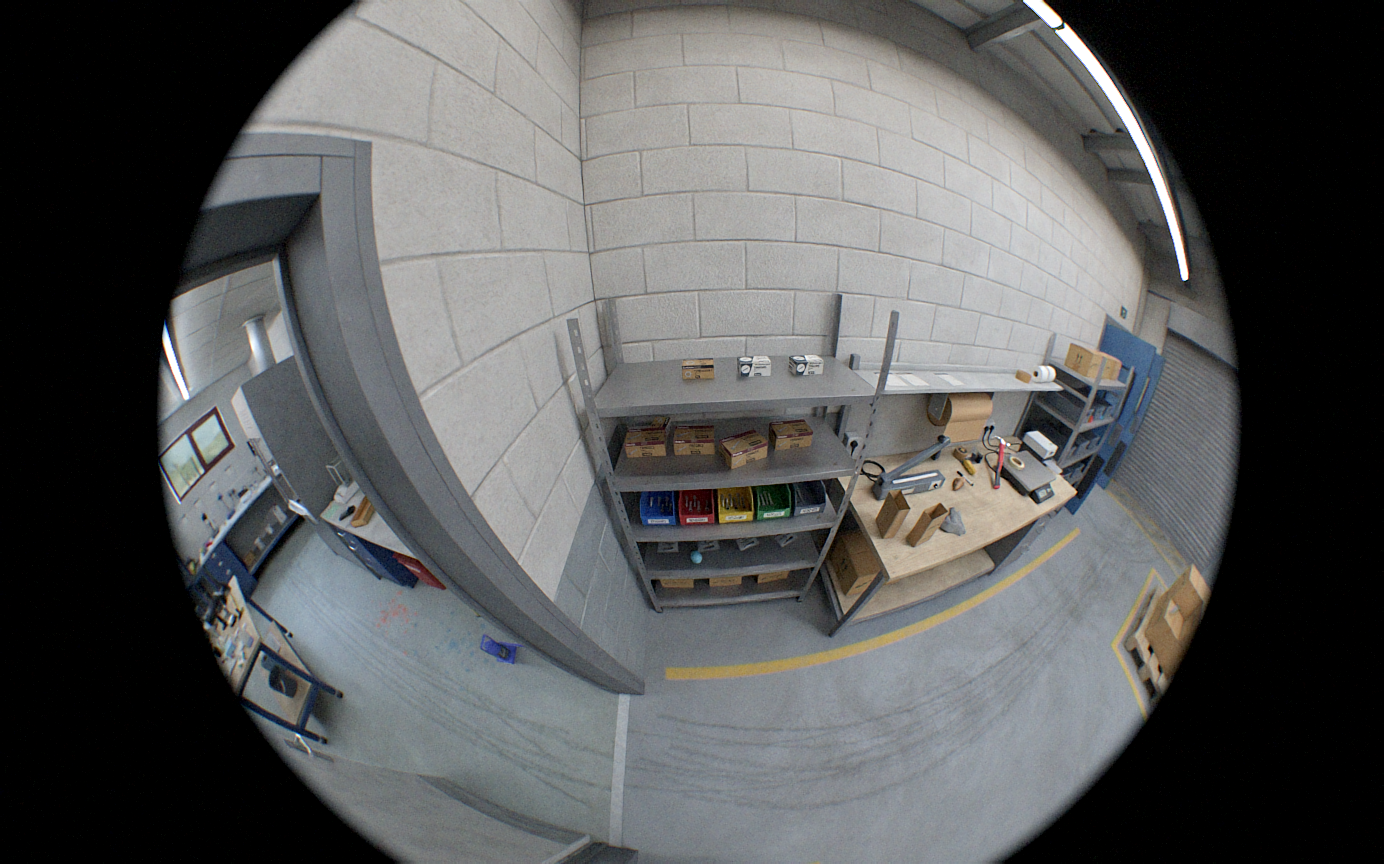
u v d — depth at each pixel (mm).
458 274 355
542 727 855
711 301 1103
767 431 1265
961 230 868
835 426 1421
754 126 733
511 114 346
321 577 1071
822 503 1219
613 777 668
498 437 493
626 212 909
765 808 512
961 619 1166
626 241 968
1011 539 1143
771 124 725
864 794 457
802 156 791
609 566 1058
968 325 1117
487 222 400
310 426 946
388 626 1061
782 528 1166
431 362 319
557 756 720
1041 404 1244
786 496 1243
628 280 1048
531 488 598
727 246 991
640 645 1296
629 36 474
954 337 1158
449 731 626
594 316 1081
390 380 235
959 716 631
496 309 478
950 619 1200
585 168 800
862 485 1313
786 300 1101
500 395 505
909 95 549
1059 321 1022
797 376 987
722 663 1290
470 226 356
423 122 160
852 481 1029
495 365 488
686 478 1025
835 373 1005
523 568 509
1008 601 1105
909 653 1109
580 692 1092
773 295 1091
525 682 1079
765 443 1069
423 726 568
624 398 892
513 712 889
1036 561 1244
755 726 938
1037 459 1129
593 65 544
